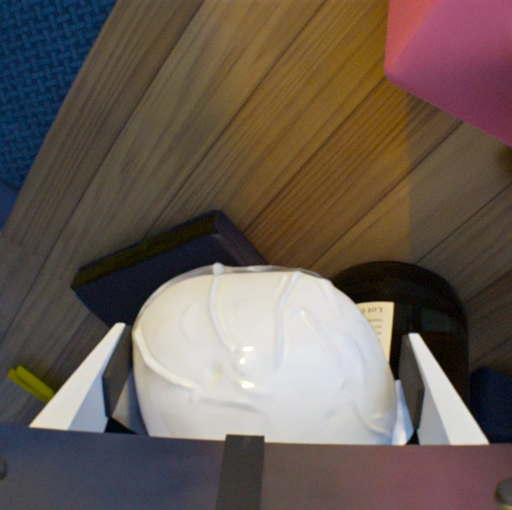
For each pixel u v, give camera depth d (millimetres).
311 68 340
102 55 354
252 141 378
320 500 109
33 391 592
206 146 385
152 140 389
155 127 382
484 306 434
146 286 445
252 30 331
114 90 369
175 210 423
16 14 665
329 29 324
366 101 348
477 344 460
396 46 191
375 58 330
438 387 185
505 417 448
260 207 410
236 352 198
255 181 397
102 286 455
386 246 414
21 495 106
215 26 333
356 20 318
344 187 389
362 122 357
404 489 111
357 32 322
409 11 192
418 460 119
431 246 407
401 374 218
